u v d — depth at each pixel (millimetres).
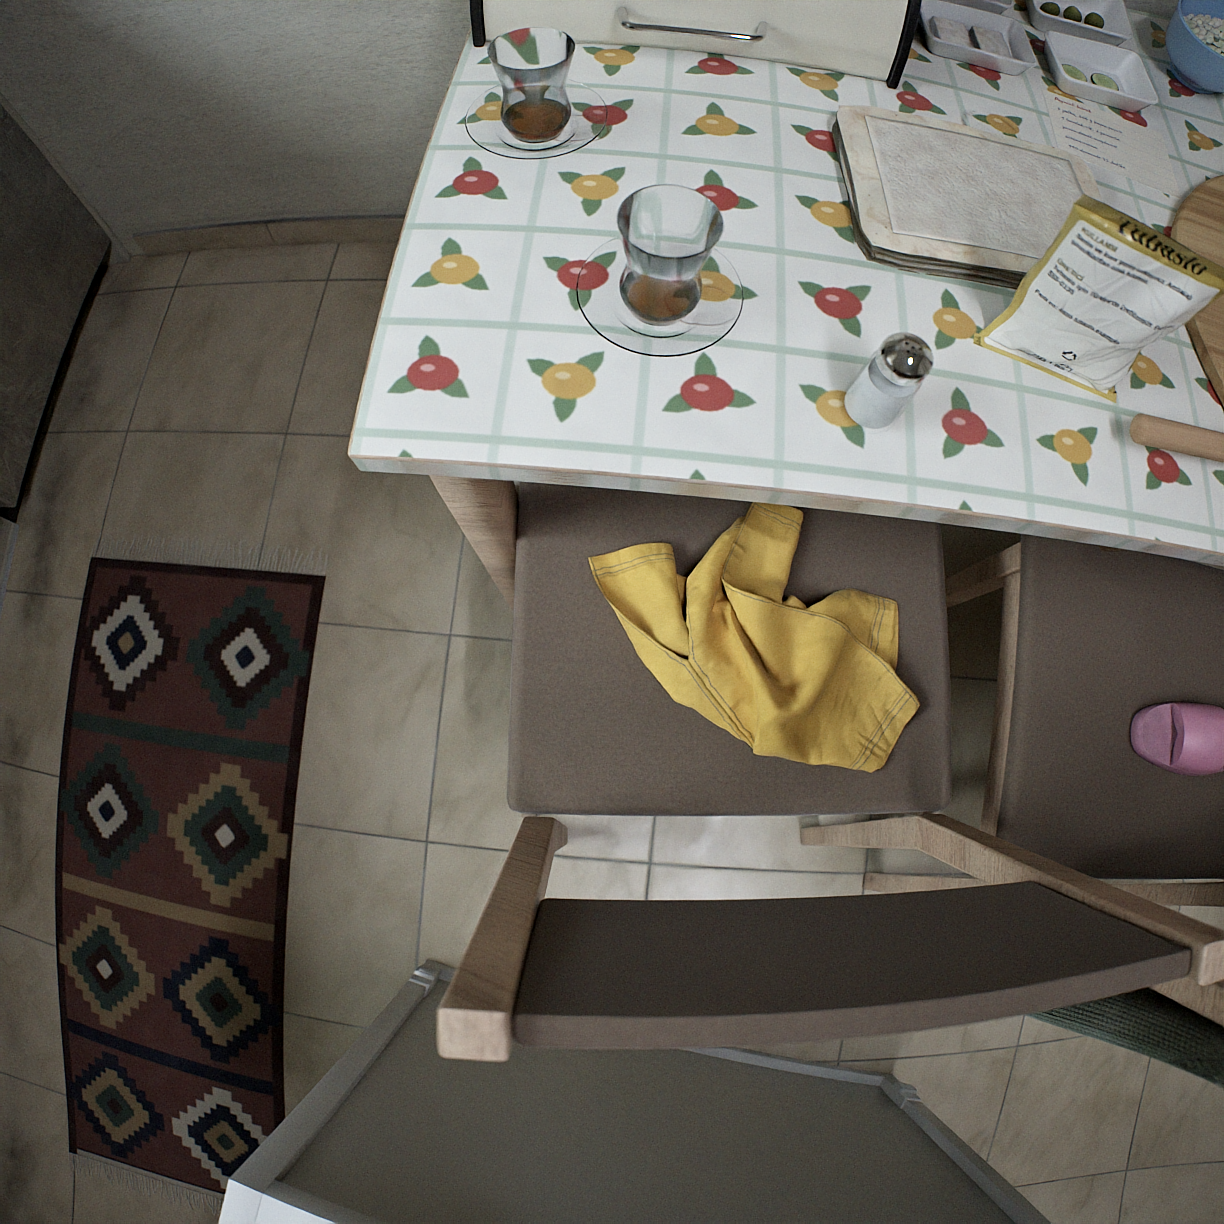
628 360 530
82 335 1361
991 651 1255
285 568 1270
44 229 1068
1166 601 802
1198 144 604
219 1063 1102
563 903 499
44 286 1120
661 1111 833
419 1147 588
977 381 532
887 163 546
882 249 539
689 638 754
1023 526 521
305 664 1238
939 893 503
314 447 1311
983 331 537
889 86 590
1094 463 522
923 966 365
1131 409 532
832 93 589
